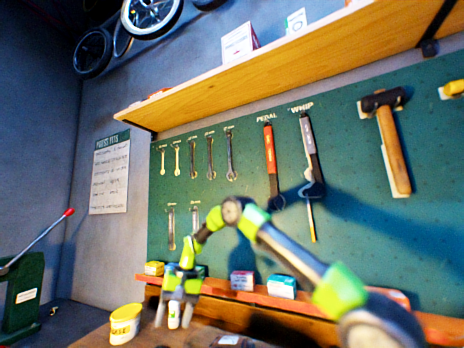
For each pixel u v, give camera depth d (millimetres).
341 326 211
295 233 630
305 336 569
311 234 607
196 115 901
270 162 689
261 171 721
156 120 926
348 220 567
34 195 1278
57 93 1477
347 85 626
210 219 417
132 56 1334
